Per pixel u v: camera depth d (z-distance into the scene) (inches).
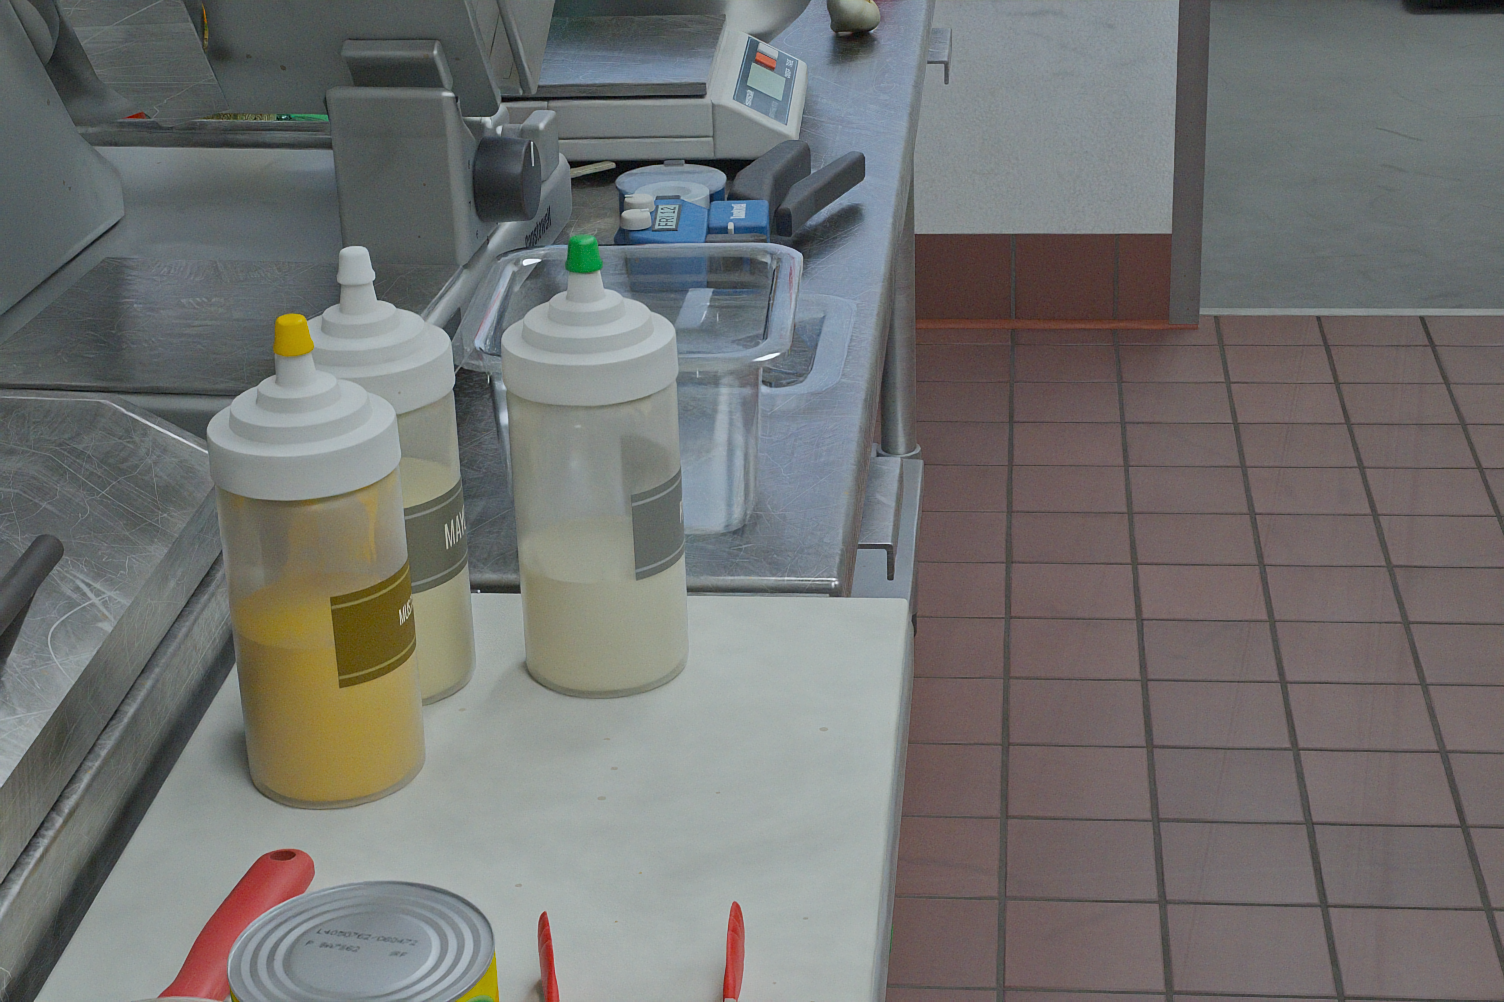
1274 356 157.97
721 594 47.57
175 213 62.28
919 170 160.52
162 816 40.84
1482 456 143.25
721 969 36.55
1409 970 99.14
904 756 44.12
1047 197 160.47
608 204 70.61
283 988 29.36
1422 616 125.96
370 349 41.54
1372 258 173.70
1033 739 116.18
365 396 39.64
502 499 52.86
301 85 58.38
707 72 72.90
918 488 117.91
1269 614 126.78
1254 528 135.82
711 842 39.64
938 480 142.56
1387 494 139.05
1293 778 112.39
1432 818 109.07
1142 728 116.78
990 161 159.89
